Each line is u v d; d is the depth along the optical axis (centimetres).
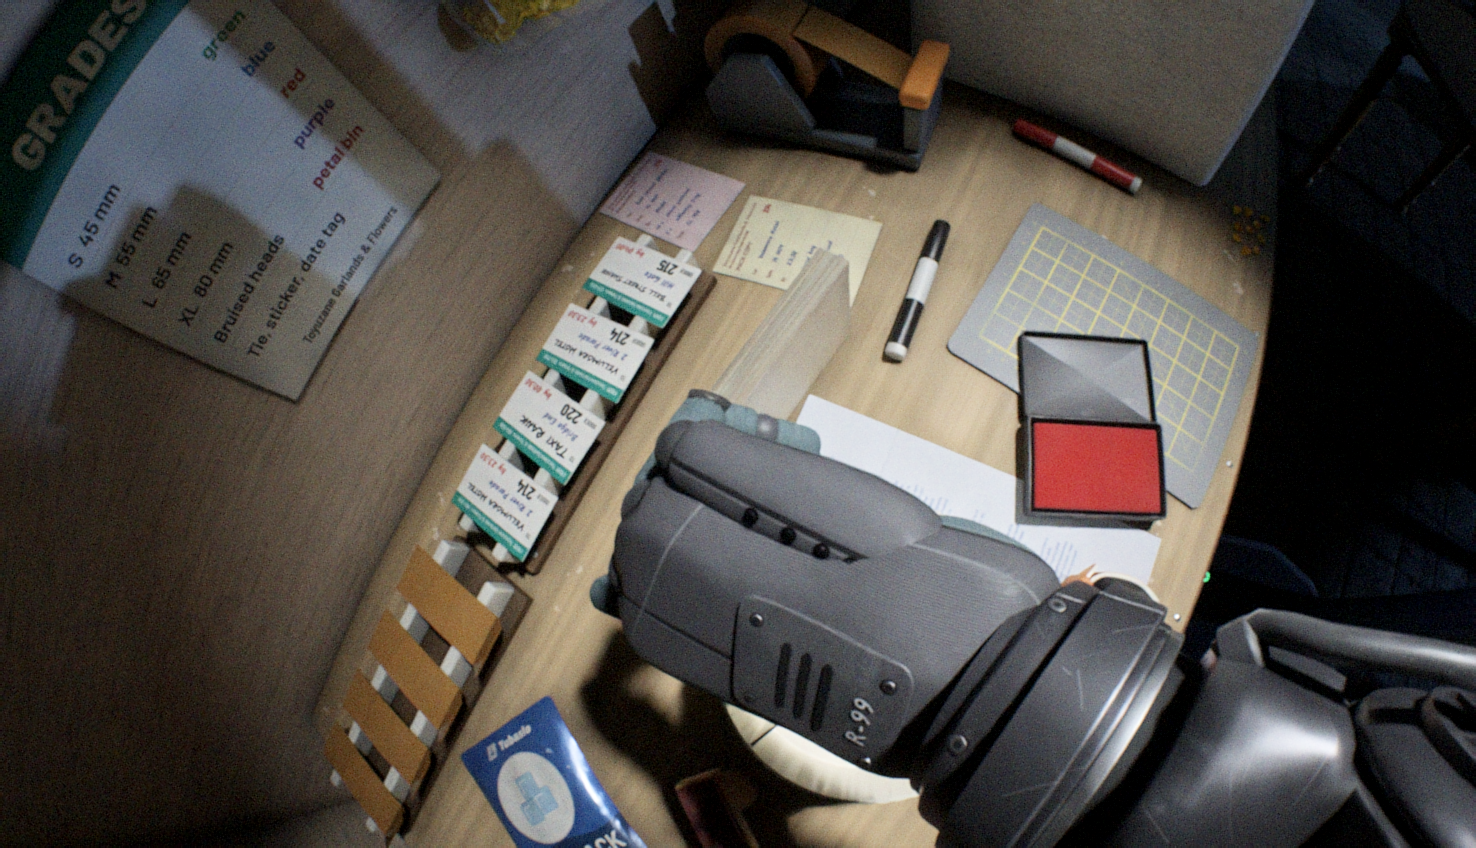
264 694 38.1
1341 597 76.4
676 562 12.0
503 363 50.5
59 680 17.3
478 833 37.2
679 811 35.0
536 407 42.9
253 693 36.8
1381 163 97.0
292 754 43.0
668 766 36.2
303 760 44.8
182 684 29.1
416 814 38.2
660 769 36.3
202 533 29.3
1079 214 41.6
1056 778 6.2
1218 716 5.3
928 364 41.0
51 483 16.8
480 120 37.4
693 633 12.3
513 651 41.6
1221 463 33.0
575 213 51.9
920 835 30.8
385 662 39.4
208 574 30.4
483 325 48.4
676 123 55.2
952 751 7.6
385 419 42.6
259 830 38.6
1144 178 41.1
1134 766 6.0
